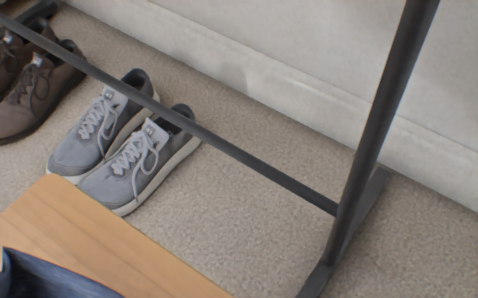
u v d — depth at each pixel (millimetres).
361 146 487
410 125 808
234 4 876
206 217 849
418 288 762
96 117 893
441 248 804
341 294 758
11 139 953
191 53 1057
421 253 799
